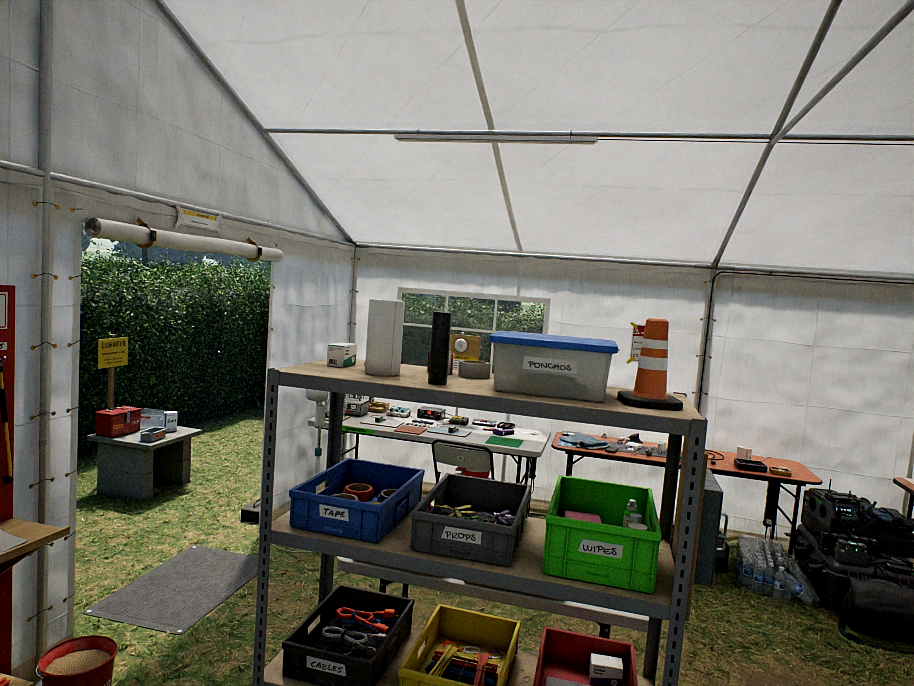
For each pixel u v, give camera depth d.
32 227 2.380
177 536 4.103
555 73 2.988
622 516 1.951
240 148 3.676
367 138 3.806
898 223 3.735
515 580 1.622
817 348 4.481
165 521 4.338
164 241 2.955
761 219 3.972
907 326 4.331
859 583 3.558
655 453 4.413
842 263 4.349
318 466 4.339
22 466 2.437
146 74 2.914
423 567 1.685
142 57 2.880
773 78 2.820
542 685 1.907
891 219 3.708
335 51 3.092
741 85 2.890
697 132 3.264
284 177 4.177
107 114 2.716
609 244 4.635
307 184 4.407
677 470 1.917
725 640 3.308
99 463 4.740
